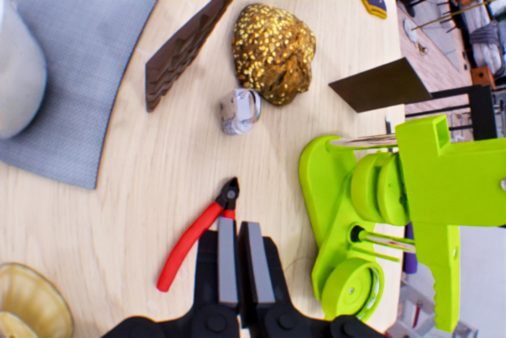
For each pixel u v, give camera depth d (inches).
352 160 11.64
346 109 13.06
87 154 4.50
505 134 86.98
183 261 5.96
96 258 4.01
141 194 5.62
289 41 8.76
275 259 2.83
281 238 8.80
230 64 8.68
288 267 8.67
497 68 181.96
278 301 2.19
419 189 6.97
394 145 8.01
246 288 2.24
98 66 5.03
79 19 4.54
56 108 3.94
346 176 10.96
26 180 2.94
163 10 6.91
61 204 3.68
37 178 3.25
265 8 8.84
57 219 3.45
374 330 1.98
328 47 12.91
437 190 6.52
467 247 55.10
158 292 5.02
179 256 5.63
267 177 8.98
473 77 180.90
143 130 6.05
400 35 87.95
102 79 5.10
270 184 9.01
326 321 2.11
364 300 8.61
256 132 9.02
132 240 5.02
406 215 7.90
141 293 4.62
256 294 2.04
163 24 6.89
